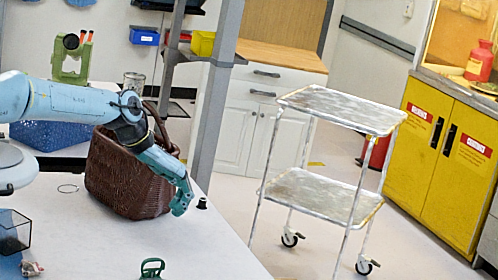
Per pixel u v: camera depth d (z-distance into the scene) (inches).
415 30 213.39
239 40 190.48
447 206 161.16
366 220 124.46
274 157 180.55
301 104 122.75
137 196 74.85
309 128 140.54
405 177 175.55
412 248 159.78
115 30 219.00
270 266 139.52
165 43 225.38
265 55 178.05
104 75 223.22
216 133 92.56
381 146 203.34
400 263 151.36
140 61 226.39
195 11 217.76
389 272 146.40
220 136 177.83
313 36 248.19
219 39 88.28
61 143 91.28
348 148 221.03
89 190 79.74
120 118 56.68
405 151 175.89
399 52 219.02
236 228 152.77
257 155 180.10
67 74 104.94
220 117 91.89
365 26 235.82
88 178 79.26
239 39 191.85
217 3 229.41
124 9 217.56
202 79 174.26
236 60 101.10
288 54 185.07
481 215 151.19
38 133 88.90
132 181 74.37
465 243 155.20
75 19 212.41
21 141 90.83
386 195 184.88
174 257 70.76
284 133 178.50
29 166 51.30
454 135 159.69
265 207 166.26
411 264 151.84
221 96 90.78
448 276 149.43
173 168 59.96
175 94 235.77
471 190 154.21
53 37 211.72
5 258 63.68
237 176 181.26
